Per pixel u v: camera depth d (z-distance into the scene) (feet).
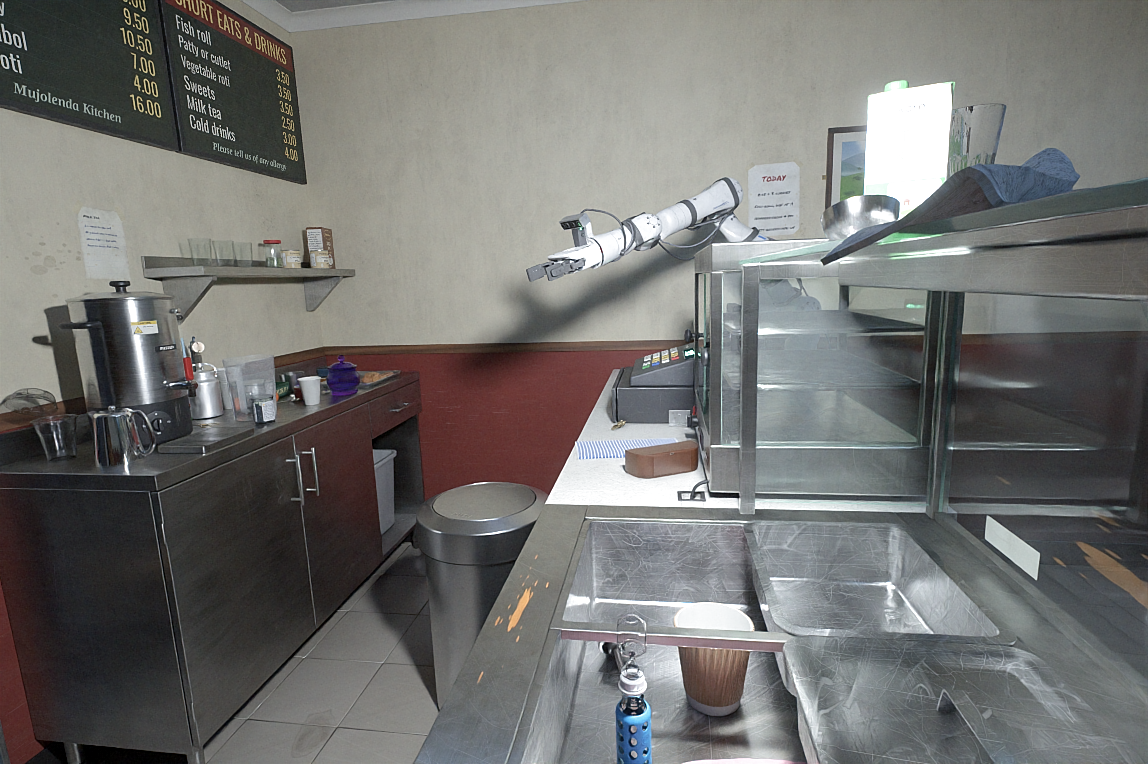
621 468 4.241
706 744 2.344
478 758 1.701
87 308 4.869
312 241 8.726
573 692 2.647
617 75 8.193
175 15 6.576
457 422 9.465
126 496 4.542
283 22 8.573
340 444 7.056
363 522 7.582
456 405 9.416
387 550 8.428
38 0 5.124
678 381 5.457
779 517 3.298
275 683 6.507
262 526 5.670
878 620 2.814
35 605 4.870
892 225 0.963
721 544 3.259
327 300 9.427
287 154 8.532
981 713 1.791
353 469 7.348
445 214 8.898
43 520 4.702
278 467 5.914
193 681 4.823
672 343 8.707
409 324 9.292
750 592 3.283
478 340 9.170
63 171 5.429
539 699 1.939
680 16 7.945
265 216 8.200
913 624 2.772
